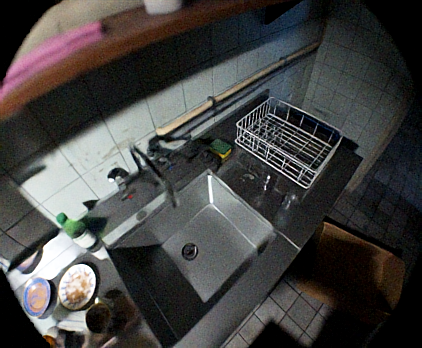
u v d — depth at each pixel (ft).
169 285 2.808
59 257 2.262
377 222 5.073
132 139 2.289
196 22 1.236
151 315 2.152
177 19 1.142
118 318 1.860
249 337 3.833
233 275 2.841
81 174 2.058
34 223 1.919
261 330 3.894
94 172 2.162
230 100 2.976
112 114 1.958
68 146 1.804
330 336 3.664
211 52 2.389
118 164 2.338
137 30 1.055
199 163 3.045
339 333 3.666
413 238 4.630
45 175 1.774
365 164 4.891
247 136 3.342
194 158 3.115
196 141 2.992
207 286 2.773
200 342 1.716
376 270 4.316
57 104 1.545
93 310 1.801
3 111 0.763
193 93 2.550
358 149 4.839
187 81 2.381
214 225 3.328
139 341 1.733
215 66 2.552
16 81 0.835
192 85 2.467
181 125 2.710
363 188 5.769
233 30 2.410
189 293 2.730
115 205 2.546
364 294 4.041
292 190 2.648
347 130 4.826
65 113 1.631
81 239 2.101
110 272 2.145
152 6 1.256
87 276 2.092
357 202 5.502
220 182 2.883
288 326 3.887
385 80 3.537
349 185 5.619
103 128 1.969
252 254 3.003
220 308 1.885
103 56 0.982
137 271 2.947
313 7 3.283
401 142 6.852
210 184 3.187
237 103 3.324
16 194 1.638
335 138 4.212
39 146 1.605
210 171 2.952
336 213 5.359
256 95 3.547
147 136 2.415
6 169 1.468
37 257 2.057
